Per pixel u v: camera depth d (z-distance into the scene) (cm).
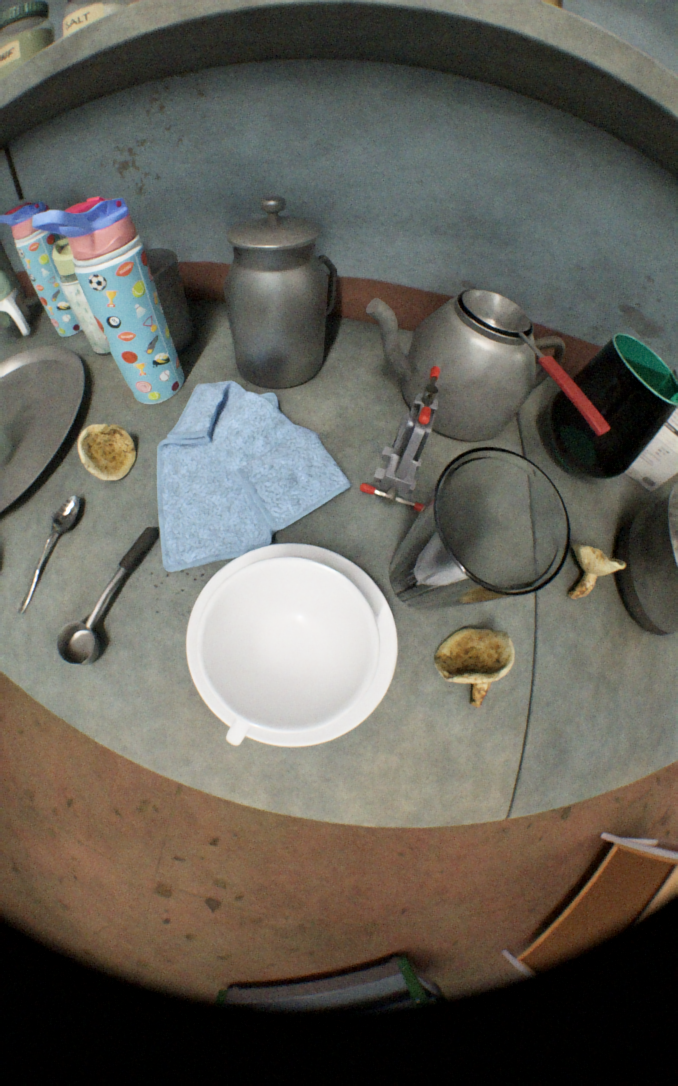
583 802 45.3
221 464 31.7
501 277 36.5
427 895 31.8
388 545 28.2
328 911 29.5
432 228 34.2
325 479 29.9
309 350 35.5
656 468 29.1
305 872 41.7
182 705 19.1
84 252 20.6
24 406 35.1
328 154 29.5
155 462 32.0
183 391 37.9
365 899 33.1
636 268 27.7
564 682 19.7
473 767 16.2
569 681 19.7
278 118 26.5
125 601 23.5
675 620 16.8
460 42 9.7
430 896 31.3
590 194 23.8
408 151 27.4
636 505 30.5
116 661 20.3
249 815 55.2
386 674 19.9
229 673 17.6
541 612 24.0
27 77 8.1
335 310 47.5
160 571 25.5
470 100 20.7
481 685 19.4
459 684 20.8
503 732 17.8
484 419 31.2
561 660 21.0
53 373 38.9
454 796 14.7
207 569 26.1
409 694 20.5
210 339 43.9
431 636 23.4
